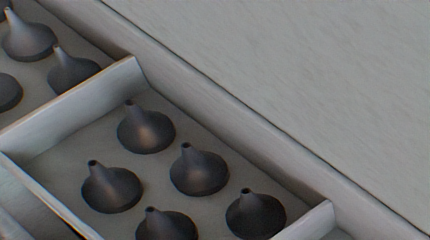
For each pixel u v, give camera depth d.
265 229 0.410
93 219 0.422
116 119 0.451
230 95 0.388
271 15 0.294
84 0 0.421
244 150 0.431
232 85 0.380
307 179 0.395
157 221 0.394
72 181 0.433
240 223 0.409
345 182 0.366
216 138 0.445
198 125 0.449
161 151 0.442
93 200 0.418
